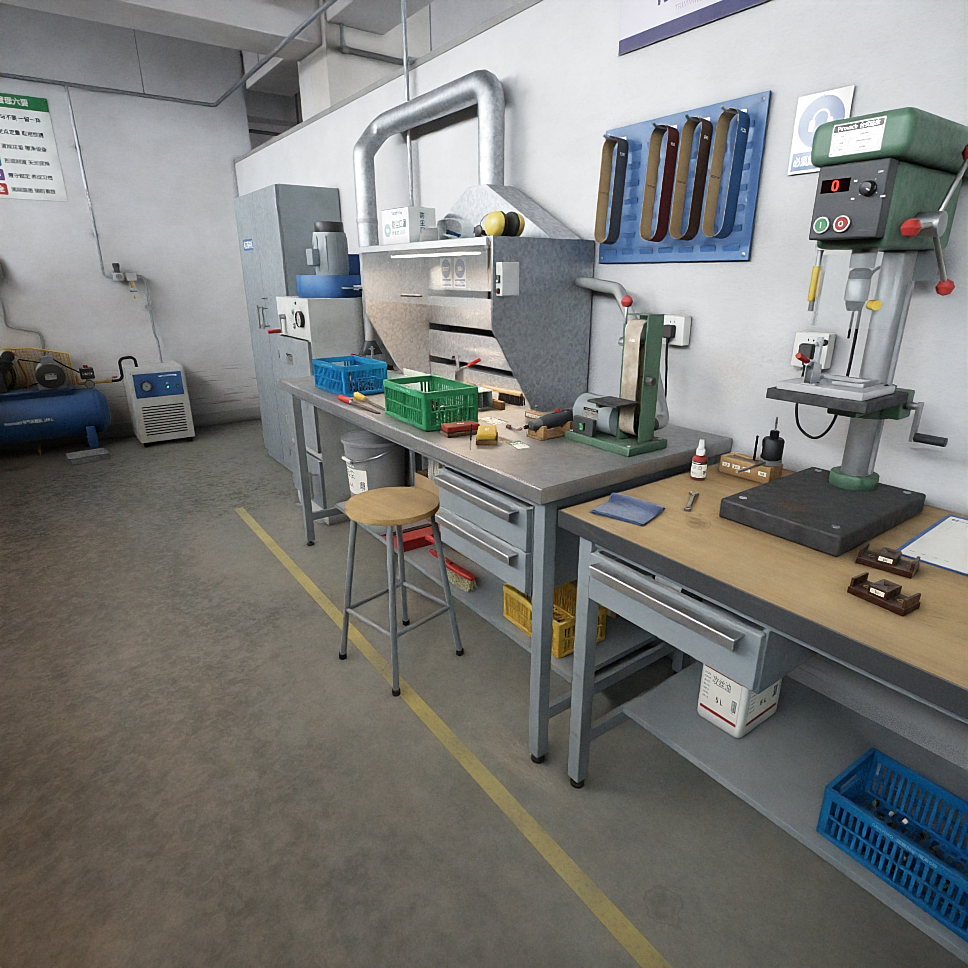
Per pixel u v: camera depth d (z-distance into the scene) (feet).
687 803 5.195
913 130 3.243
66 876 4.575
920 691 2.735
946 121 3.441
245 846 4.812
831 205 3.613
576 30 6.479
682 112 5.623
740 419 5.806
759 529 4.183
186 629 7.755
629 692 6.572
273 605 8.312
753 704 4.938
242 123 16.605
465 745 5.838
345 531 10.697
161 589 8.740
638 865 4.651
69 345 15.641
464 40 7.956
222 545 10.155
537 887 4.486
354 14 11.707
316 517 10.090
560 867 4.636
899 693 5.106
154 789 5.347
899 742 4.973
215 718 6.200
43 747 5.824
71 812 5.120
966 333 4.261
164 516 11.376
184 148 15.978
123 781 5.432
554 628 6.007
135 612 8.147
